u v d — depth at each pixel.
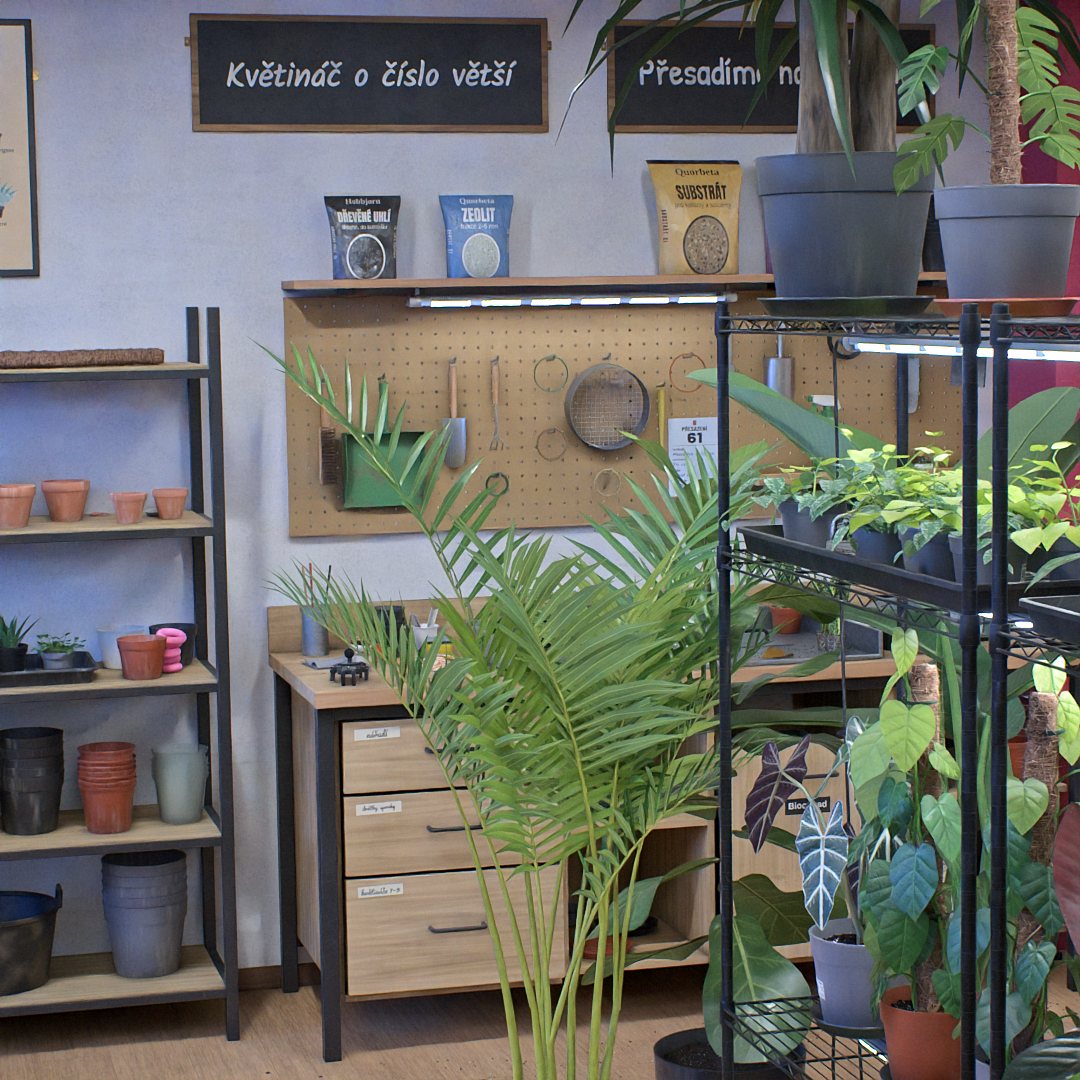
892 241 3.681
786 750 6.178
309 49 6.371
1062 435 4.621
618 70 6.586
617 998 4.550
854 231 3.663
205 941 6.496
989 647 2.993
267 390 6.443
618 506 6.690
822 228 3.672
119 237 6.310
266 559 6.483
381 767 5.916
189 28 6.306
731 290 6.742
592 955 6.191
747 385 4.581
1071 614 2.820
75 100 6.250
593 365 6.635
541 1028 4.569
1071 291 6.674
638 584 6.752
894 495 3.751
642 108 6.613
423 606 6.575
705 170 6.595
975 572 3.063
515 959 6.047
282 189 6.404
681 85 6.634
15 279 6.253
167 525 5.979
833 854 3.767
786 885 6.212
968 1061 3.122
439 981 6.002
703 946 6.254
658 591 4.347
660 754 4.553
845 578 3.511
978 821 6.512
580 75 6.579
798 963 6.761
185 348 6.378
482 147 6.529
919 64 3.260
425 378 6.521
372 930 5.947
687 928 6.374
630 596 4.712
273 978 6.586
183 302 6.366
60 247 6.274
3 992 6.052
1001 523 2.972
